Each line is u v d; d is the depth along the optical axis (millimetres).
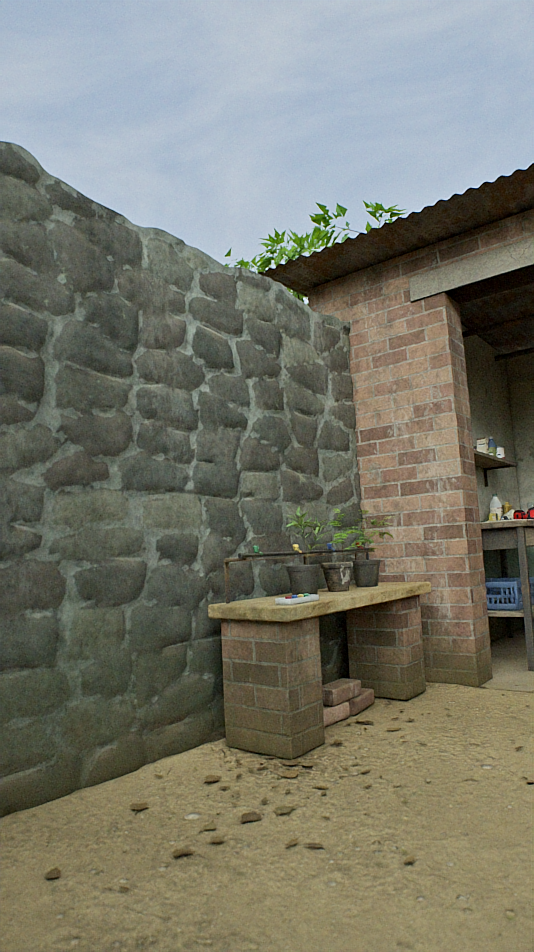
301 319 3218
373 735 2333
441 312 3259
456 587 3109
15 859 1441
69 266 2062
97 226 2185
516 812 1577
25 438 1866
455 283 3202
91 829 1610
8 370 1836
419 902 1193
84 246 2120
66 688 1882
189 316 2543
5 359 1832
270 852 1447
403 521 3322
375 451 3461
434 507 3214
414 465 3303
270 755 2150
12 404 1842
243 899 1250
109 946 1096
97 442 2078
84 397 2063
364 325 3561
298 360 3147
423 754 2083
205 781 1946
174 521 2332
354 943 1077
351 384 3571
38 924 1171
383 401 3449
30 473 1884
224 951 1070
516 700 2714
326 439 3271
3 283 1857
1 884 1326
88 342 2093
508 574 4771
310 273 3632
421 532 3251
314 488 3119
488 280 3129
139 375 2273
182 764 2101
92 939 1119
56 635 1866
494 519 4250
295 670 2164
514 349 5520
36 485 1888
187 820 1652
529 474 5220
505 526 3408
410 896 1218
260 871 1359
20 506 1824
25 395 1880
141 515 2207
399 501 3346
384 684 2904
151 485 2246
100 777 1926
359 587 2911
